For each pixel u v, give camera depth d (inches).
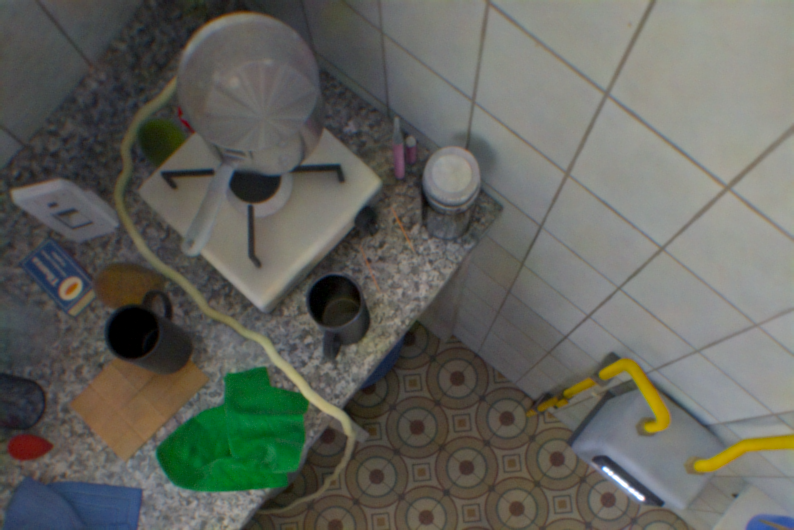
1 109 29.73
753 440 32.81
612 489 67.38
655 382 40.17
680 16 17.09
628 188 24.90
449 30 24.15
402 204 33.89
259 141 29.72
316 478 67.62
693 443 38.93
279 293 31.50
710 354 31.84
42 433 33.24
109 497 32.92
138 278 31.38
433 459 67.68
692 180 21.85
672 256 26.80
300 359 33.41
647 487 40.02
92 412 33.13
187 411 33.27
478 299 51.36
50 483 32.98
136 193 34.01
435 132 32.20
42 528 30.72
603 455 40.85
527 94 24.22
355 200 31.31
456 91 27.52
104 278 30.61
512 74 23.80
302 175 31.39
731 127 18.76
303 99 29.84
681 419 39.02
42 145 31.41
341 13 28.55
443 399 68.07
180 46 34.27
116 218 33.69
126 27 31.69
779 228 20.86
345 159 31.43
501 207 33.86
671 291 29.33
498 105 26.23
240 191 30.45
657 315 32.33
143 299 30.09
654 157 22.23
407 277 33.65
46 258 32.85
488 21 22.20
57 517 31.61
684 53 17.81
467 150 31.50
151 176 31.51
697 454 38.88
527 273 39.62
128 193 34.02
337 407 33.26
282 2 31.64
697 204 22.76
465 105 28.01
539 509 67.29
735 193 20.91
